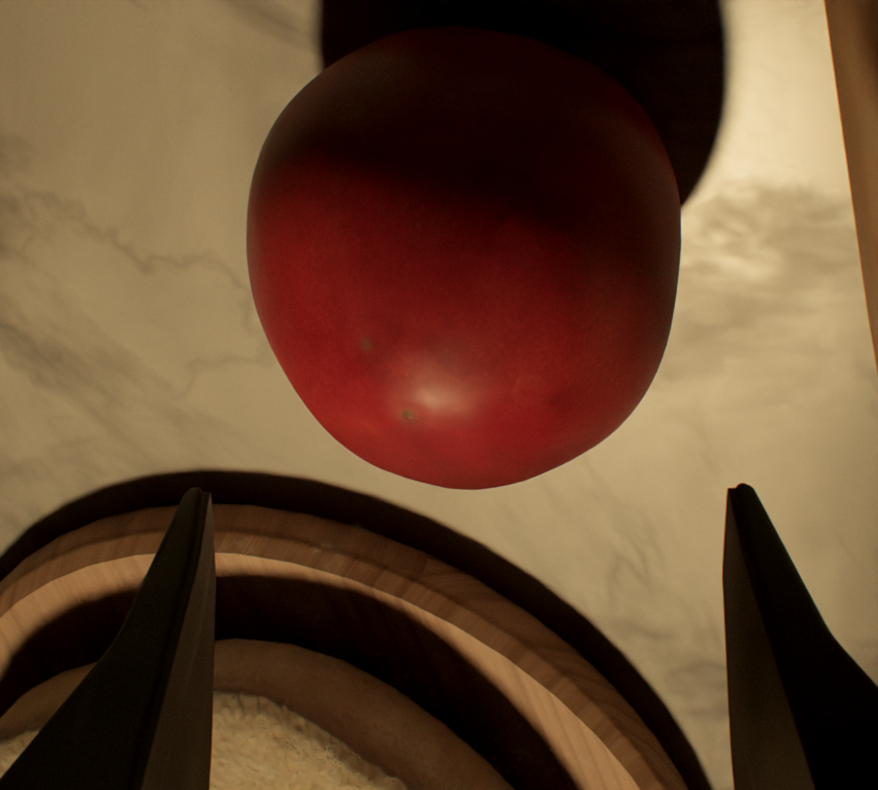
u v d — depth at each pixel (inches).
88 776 7.92
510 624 14.83
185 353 14.71
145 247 14.27
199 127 13.57
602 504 14.37
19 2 13.43
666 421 13.81
